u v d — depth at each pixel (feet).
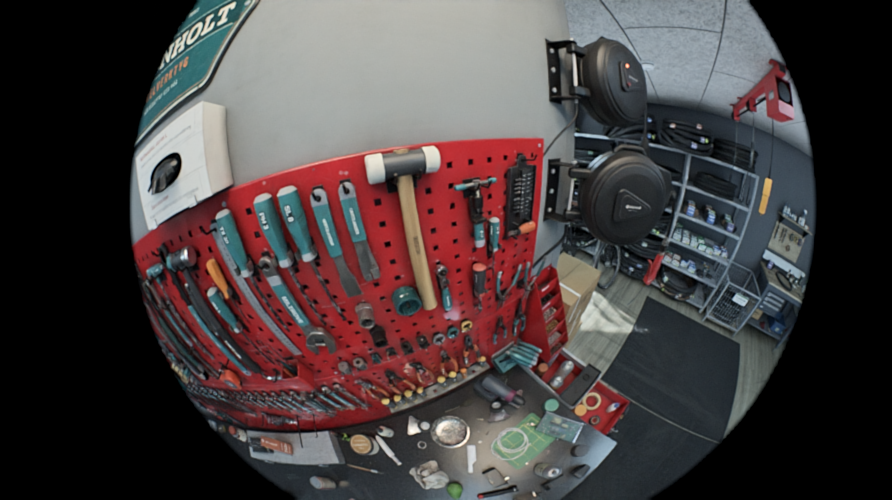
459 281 1.479
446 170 1.083
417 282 1.076
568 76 1.533
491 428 1.458
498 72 1.126
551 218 1.822
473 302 1.569
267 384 0.531
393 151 0.810
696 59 1.319
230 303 0.433
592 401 1.698
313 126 0.672
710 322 2.970
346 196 0.782
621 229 1.417
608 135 6.795
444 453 1.068
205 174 0.245
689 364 2.189
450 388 1.688
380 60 0.739
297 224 0.618
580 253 9.858
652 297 5.779
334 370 0.953
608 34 2.141
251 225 0.535
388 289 1.081
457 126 1.099
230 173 0.426
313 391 0.799
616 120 1.369
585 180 1.557
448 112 1.041
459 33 0.892
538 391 1.946
